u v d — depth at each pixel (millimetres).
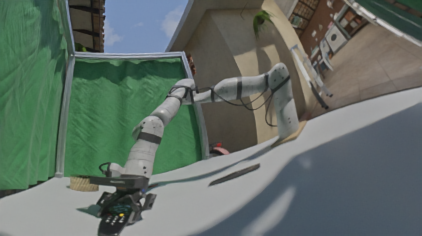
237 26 1667
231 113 1083
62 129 727
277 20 1693
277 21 1674
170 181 309
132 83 1047
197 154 566
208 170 269
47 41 709
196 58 2095
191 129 737
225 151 631
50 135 580
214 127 1266
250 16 1810
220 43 1586
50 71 724
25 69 470
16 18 422
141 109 897
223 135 1031
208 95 478
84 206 134
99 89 1003
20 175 214
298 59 868
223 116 1194
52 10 796
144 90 1004
